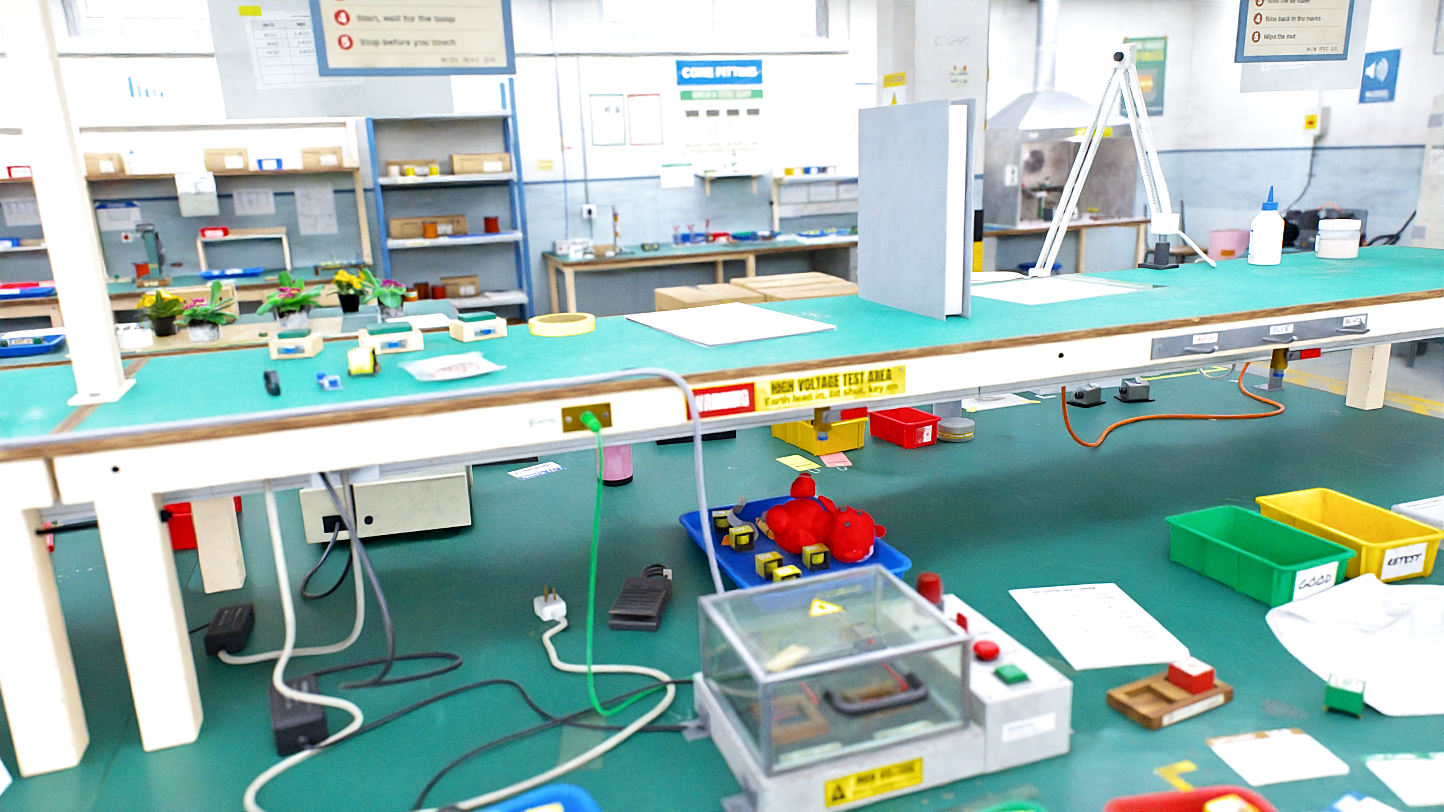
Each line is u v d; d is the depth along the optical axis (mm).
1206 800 908
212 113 5692
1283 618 1272
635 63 6398
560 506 1773
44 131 1106
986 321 1452
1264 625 1259
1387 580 1364
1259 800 898
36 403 1164
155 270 5278
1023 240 7656
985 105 4500
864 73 6925
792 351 1295
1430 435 1989
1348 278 1714
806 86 6808
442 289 5958
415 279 6252
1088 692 1121
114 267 5590
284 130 5829
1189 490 1735
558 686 1175
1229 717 1066
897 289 1589
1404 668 1139
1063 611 1306
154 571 1041
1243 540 1473
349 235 6070
